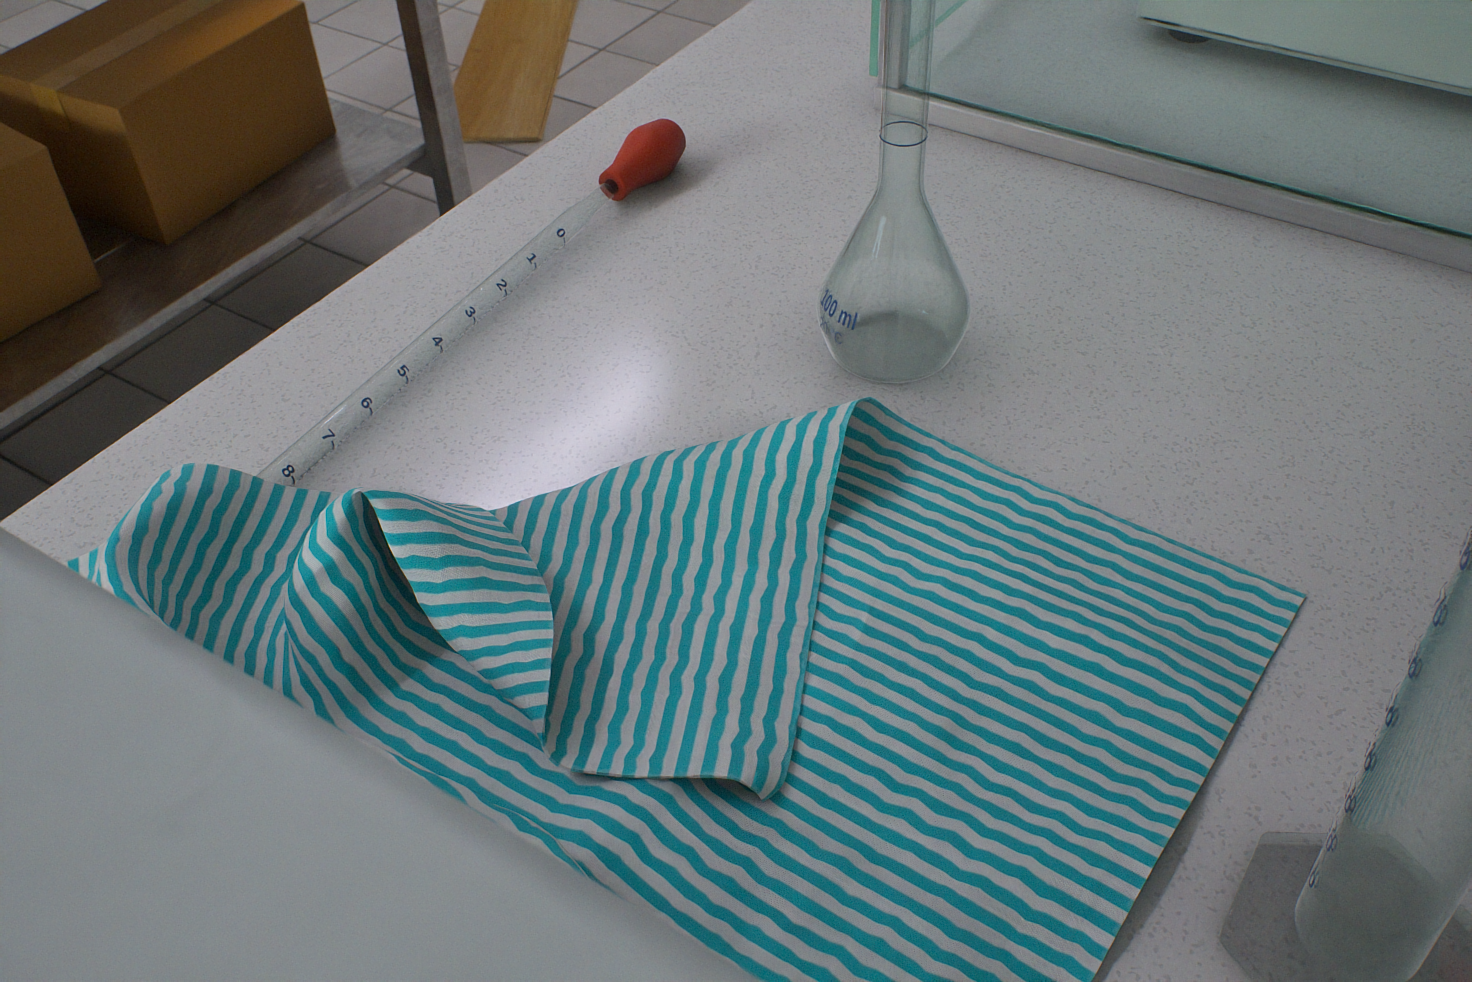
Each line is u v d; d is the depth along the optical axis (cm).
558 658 42.7
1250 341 53.8
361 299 57.6
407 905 14.7
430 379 53.6
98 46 181.3
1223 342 53.8
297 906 14.8
